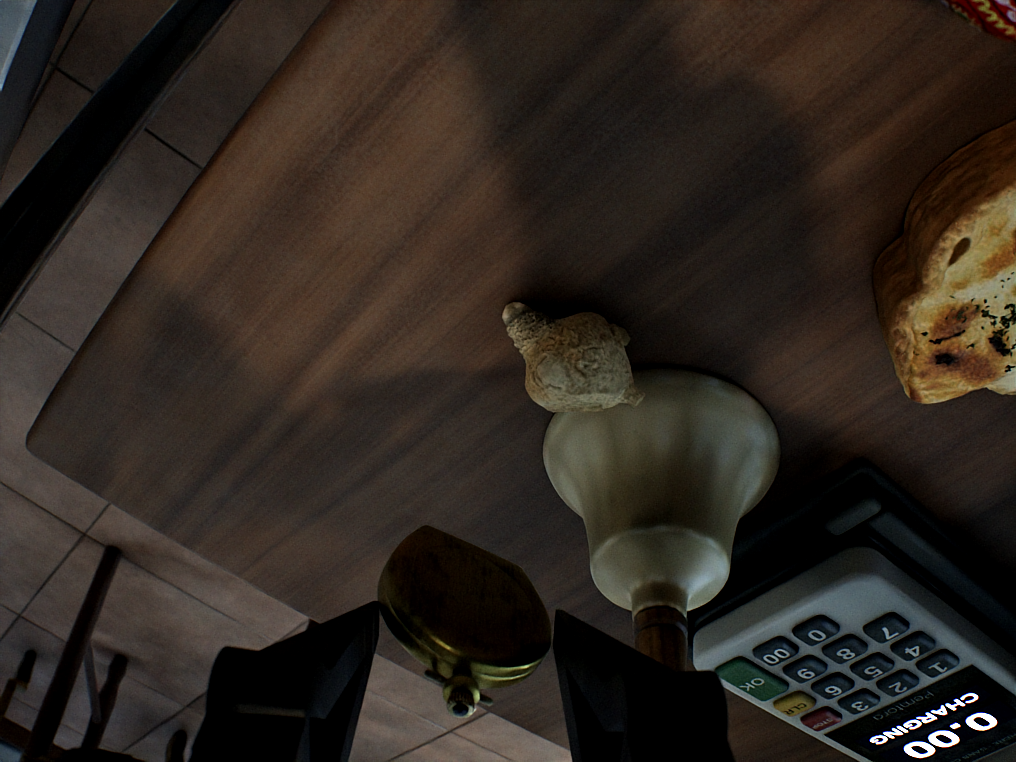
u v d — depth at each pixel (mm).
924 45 260
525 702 492
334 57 283
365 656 250
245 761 177
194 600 1835
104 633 1966
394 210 315
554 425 361
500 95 286
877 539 361
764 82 274
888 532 353
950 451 355
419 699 1966
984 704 393
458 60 280
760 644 377
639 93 281
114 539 1744
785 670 383
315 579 444
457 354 350
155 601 1857
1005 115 269
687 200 301
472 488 393
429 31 275
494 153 298
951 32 256
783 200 297
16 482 1678
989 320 282
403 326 345
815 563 371
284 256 331
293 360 360
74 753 173
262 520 421
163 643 1955
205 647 1941
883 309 294
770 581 381
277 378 367
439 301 336
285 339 354
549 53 276
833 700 399
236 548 436
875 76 268
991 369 292
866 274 311
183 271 339
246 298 344
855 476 358
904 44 260
